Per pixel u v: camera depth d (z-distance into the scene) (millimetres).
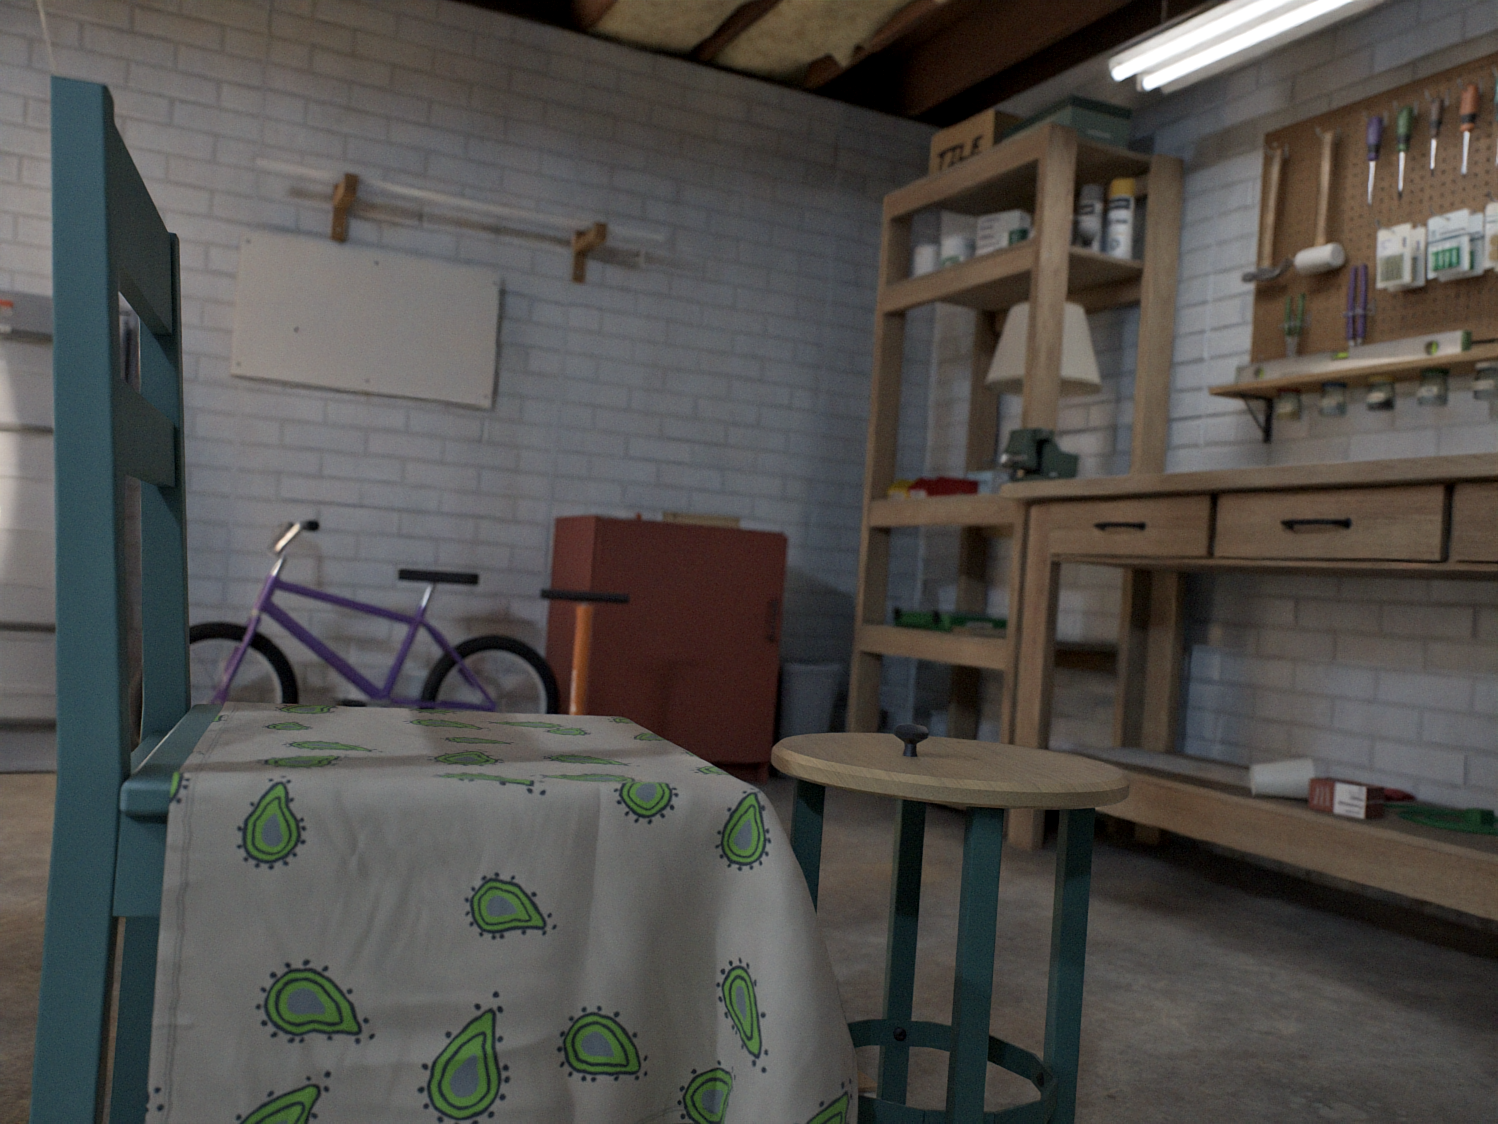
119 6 3468
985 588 4186
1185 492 2728
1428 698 2783
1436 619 2780
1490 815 2378
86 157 765
